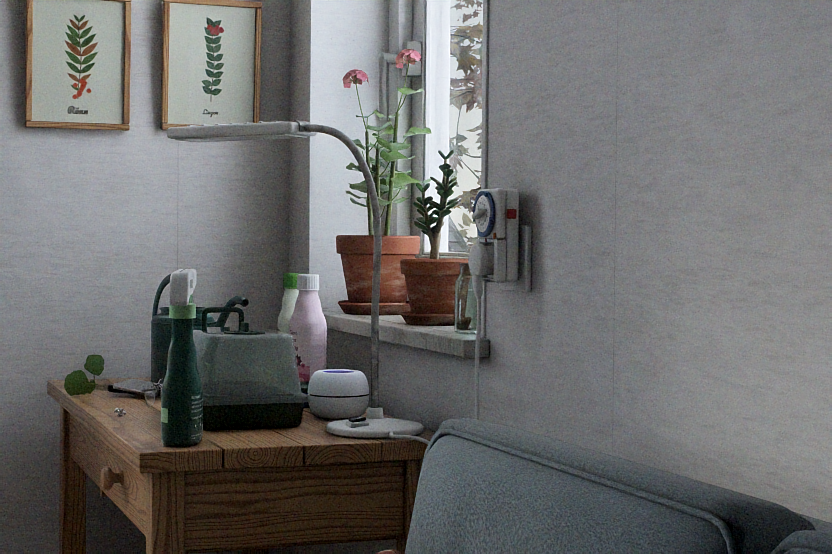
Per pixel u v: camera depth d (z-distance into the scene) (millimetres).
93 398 2362
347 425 1949
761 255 1375
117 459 2112
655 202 1557
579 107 1720
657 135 1553
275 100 2856
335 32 2739
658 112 1551
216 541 1855
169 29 2750
